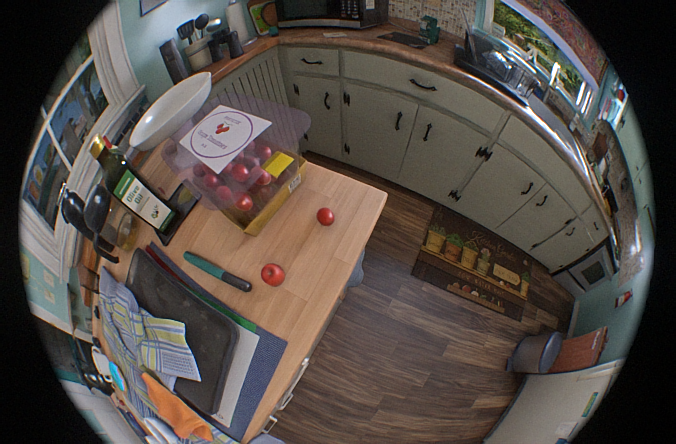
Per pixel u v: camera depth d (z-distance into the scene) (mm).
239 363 217
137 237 306
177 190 340
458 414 719
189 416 132
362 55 660
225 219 311
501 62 424
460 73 514
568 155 381
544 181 608
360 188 322
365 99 873
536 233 879
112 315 200
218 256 287
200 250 291
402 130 934
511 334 908
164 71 476
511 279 1059
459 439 581
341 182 328
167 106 308
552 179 559
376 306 1086
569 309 814
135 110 361
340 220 302
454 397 795
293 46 728
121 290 216
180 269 276
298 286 268
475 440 512
